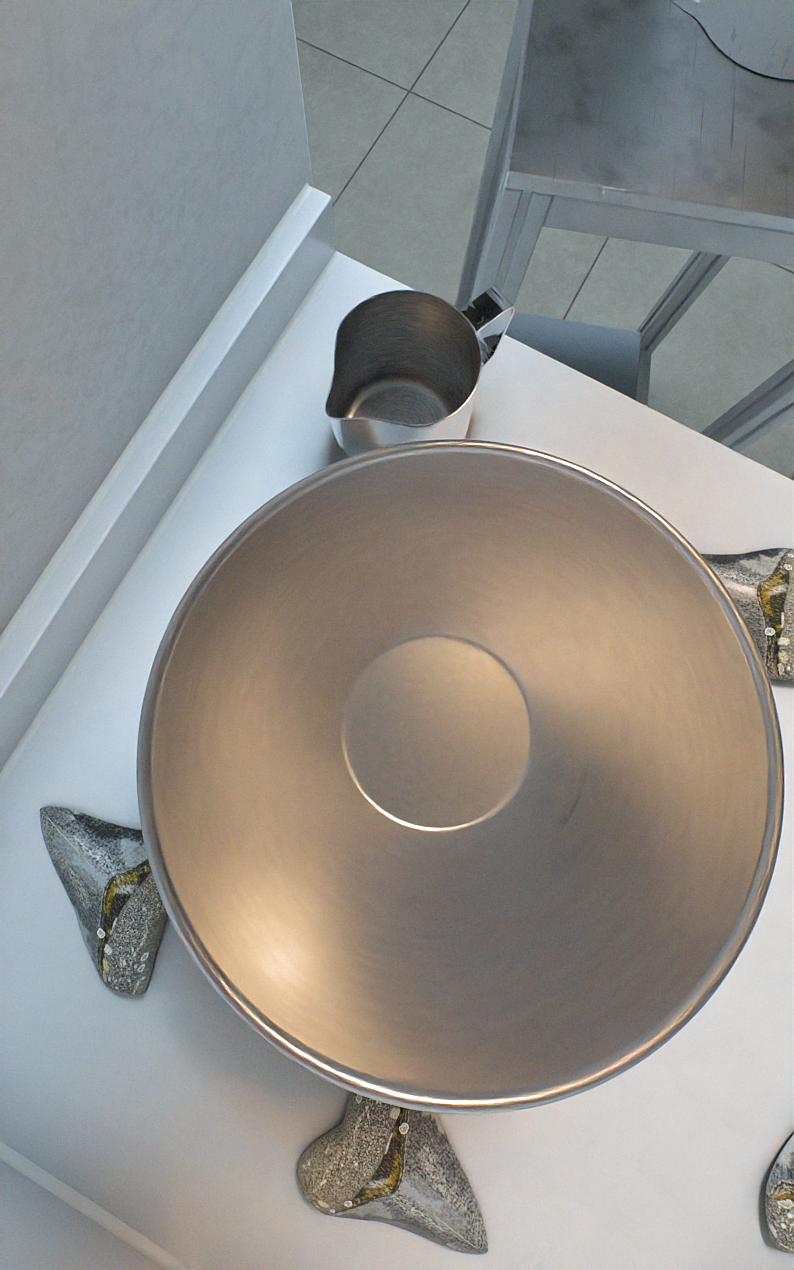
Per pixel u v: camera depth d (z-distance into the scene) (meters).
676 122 0.503
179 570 0.443
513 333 1.182
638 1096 0.385
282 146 0.384
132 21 0.245
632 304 1.481
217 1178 0.371
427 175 1.538
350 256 1.489
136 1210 0.367
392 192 1.526
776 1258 0.370
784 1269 0.369
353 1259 0.365
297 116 0.383
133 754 0.417
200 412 0.420
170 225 0.326
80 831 0.398
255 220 0.399
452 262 1.492
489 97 1.589
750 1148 0.381
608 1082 0.386
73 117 0.242
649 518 0.324
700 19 0.520
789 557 0.441
